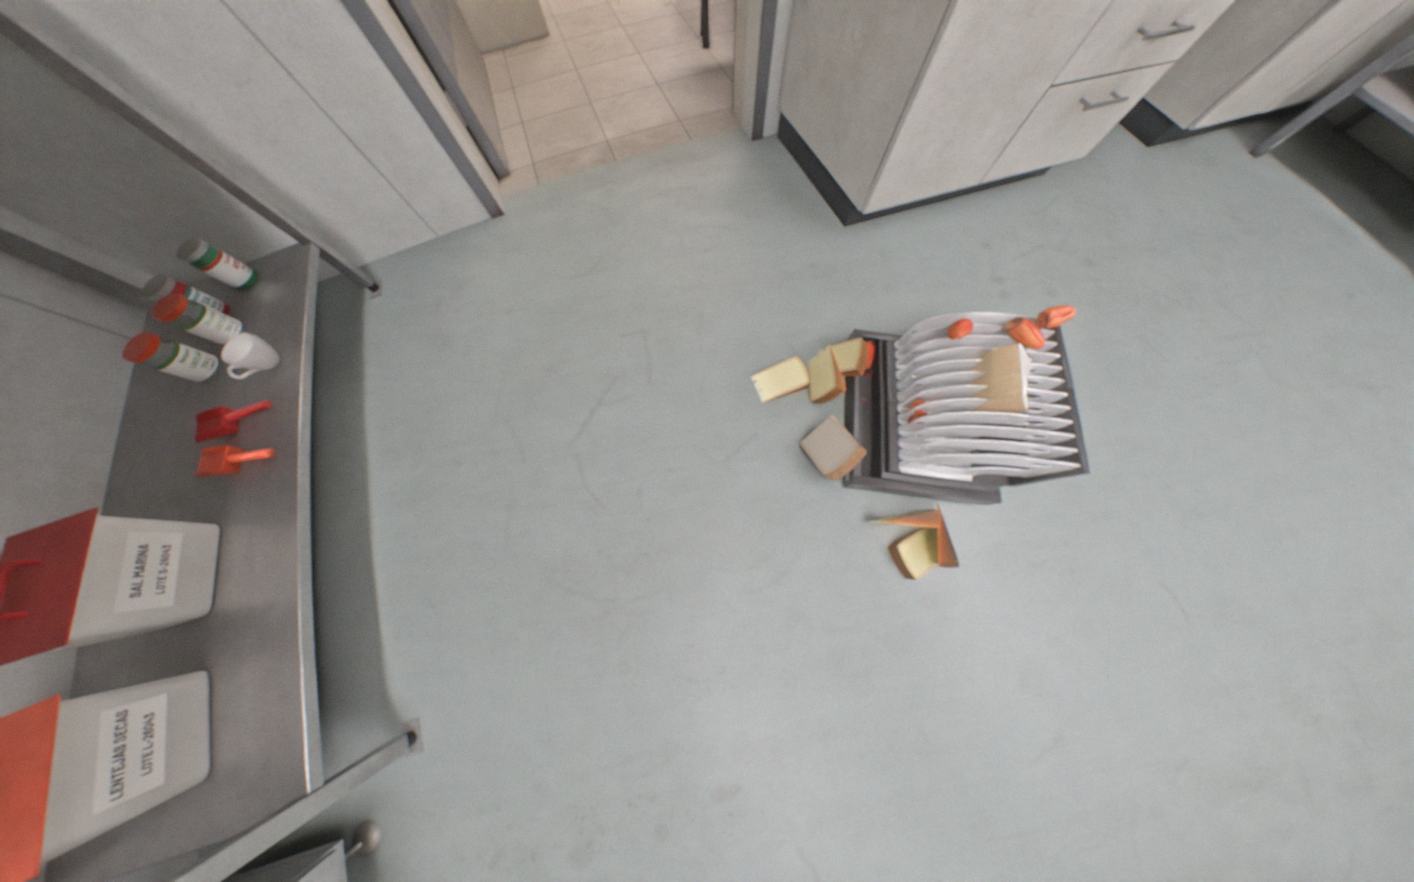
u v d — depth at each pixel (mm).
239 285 822
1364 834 582
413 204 1029
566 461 889
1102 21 633
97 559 478
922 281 1018
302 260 860
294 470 677
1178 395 883
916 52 634
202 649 576
